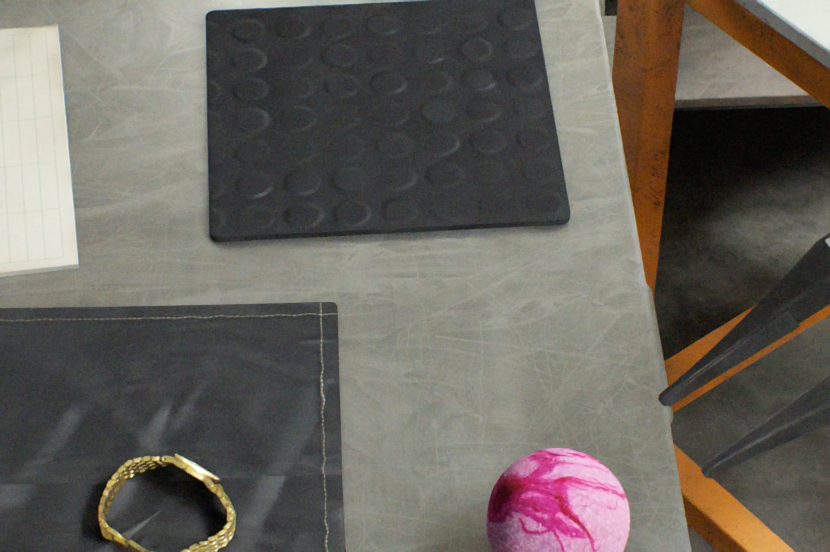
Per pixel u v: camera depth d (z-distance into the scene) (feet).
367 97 4.643
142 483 3.978
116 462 4.013
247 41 4.759
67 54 4.751
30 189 4.460
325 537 3.904
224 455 4.025
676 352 8.190
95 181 4.495
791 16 5.706
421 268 4.337
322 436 4.055
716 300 8.363
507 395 4.124
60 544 3.892
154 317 4.247
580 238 4.392
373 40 4.762
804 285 3.748
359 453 4.032
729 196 8.729
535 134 4.570
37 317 4.246
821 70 5.684
